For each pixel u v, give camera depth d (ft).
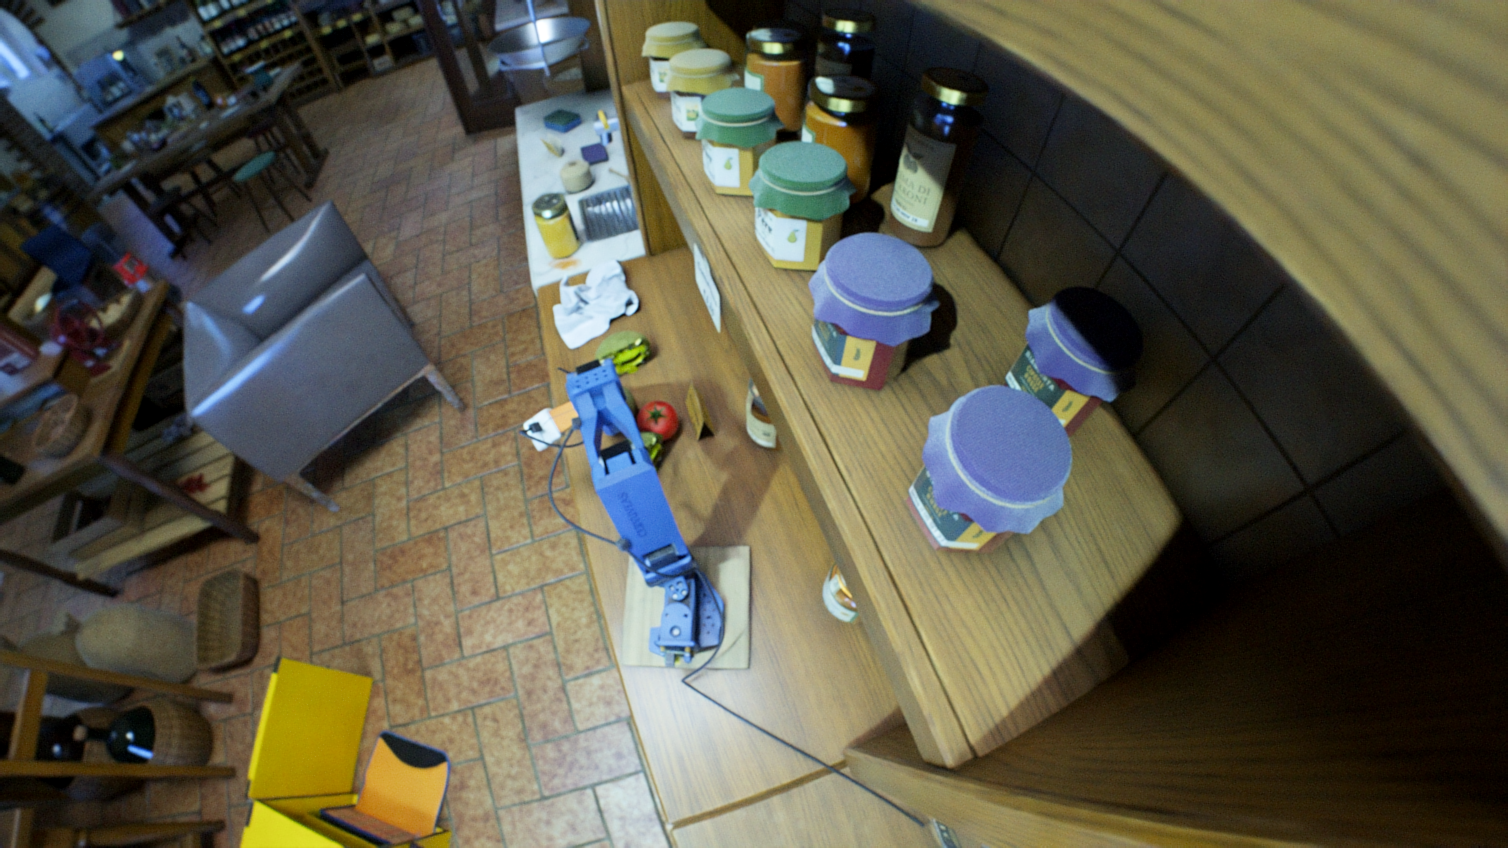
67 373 3.099
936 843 1.579
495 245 7.741
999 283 1.419
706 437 2.456
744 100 1.407
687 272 3.023
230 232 8.971
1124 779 0.424
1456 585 0.273
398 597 4.904
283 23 10.488
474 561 5.136
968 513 0.833
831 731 1.812
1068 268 1.205
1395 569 0.396
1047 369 0.985
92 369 3.224
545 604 4.934
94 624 3.222
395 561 5.108
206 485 4.714
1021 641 0.925
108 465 3.160
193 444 5.104
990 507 0.801
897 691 0.998
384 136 10.476
